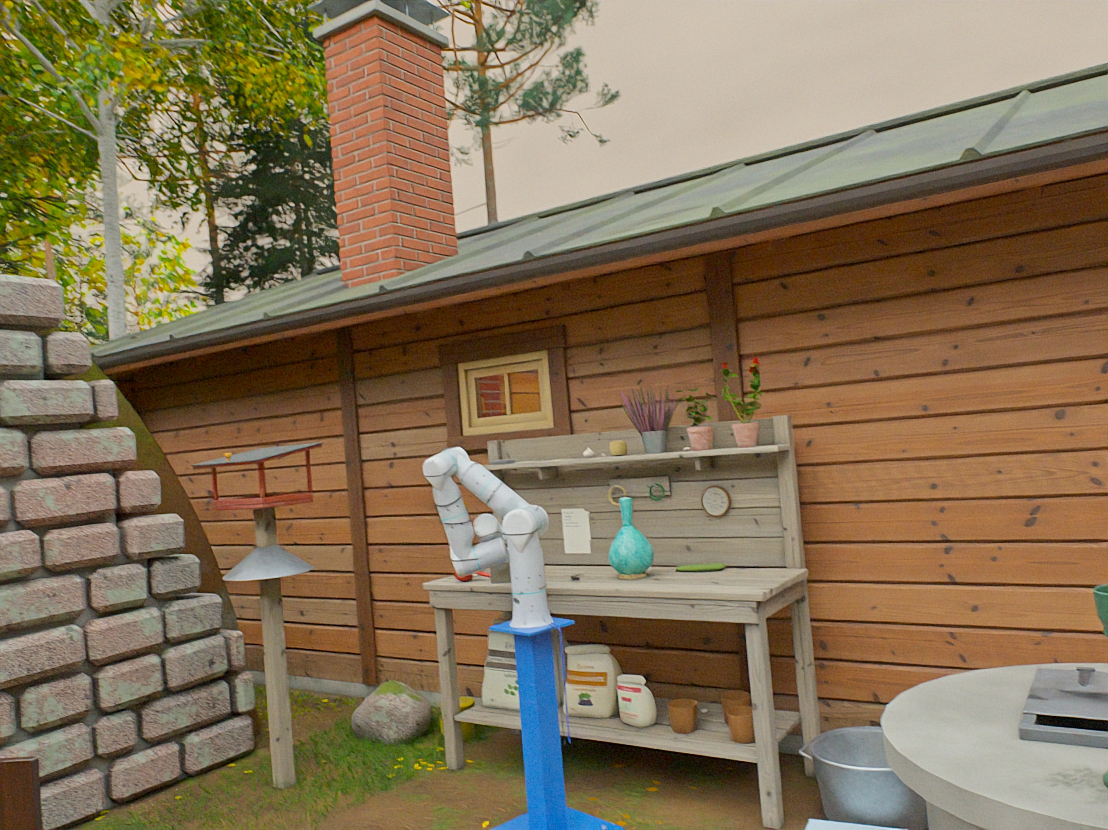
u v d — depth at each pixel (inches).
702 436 142.54
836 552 143.79
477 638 186.35
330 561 210.83
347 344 204.94
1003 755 78.85
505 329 180.32
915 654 137.31
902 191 114.48
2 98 409.24
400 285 172.97
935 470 135.12
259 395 224.63
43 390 143.27
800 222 123.92
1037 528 127.61
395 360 197.62
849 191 117.66
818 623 145.93
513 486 170.86
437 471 129.14
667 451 152.30
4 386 139.32
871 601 140.85
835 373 143.27
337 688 210.41
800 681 138.86
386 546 200.84
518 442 170.01
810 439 145.78
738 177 208.58
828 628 144.78
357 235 209.82
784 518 139.75
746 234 131.82
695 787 138.04
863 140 213.18
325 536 211.62
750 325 151.14
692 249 136.75
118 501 154.91
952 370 133.64
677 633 160.08
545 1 662.93
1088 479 123.95
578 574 151.24
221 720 168.69
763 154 243.03
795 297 146.68
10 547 137.10
